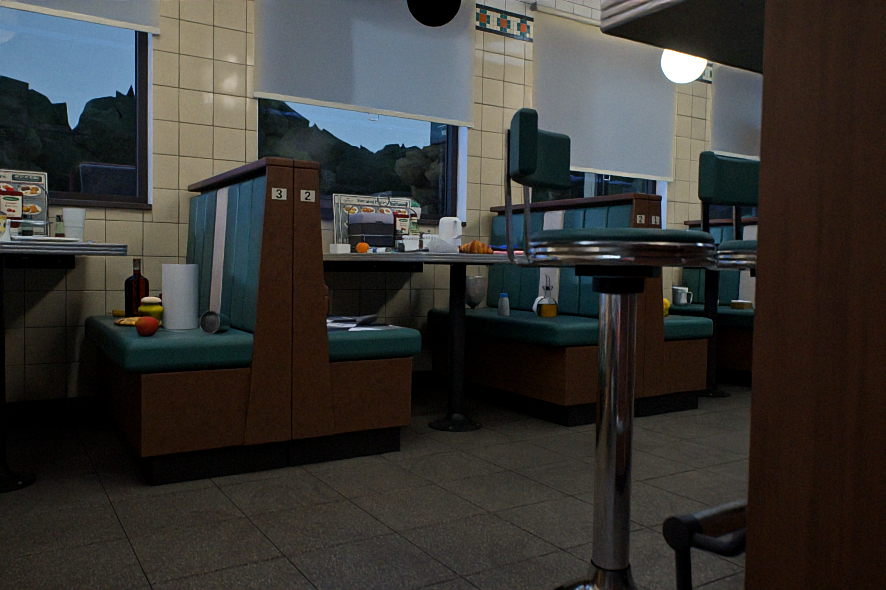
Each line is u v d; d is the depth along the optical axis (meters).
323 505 2.064
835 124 0.748
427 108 3.940
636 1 0.972
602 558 1.447
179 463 2.248
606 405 1.434
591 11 4.583
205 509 2.013
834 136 0.749
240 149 3.423
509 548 1.774
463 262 2.971
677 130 5.068
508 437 2.920
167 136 3.244
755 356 0.829
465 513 2.018
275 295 2.360
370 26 3.734
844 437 0.743
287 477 2.326
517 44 4.278
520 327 3.260
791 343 0.791
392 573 1.619
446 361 3.889
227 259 2.687
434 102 3.962
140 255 3.205
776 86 0.804
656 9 0.944
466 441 2.842
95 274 3.111
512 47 4.260
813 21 0.768
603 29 1.027
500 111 4.234
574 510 2.058
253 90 3.421
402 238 3.430
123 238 3.164
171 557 1.685
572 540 1.832
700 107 5.189
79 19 3.010
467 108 4.081
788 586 0.797
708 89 5.227
